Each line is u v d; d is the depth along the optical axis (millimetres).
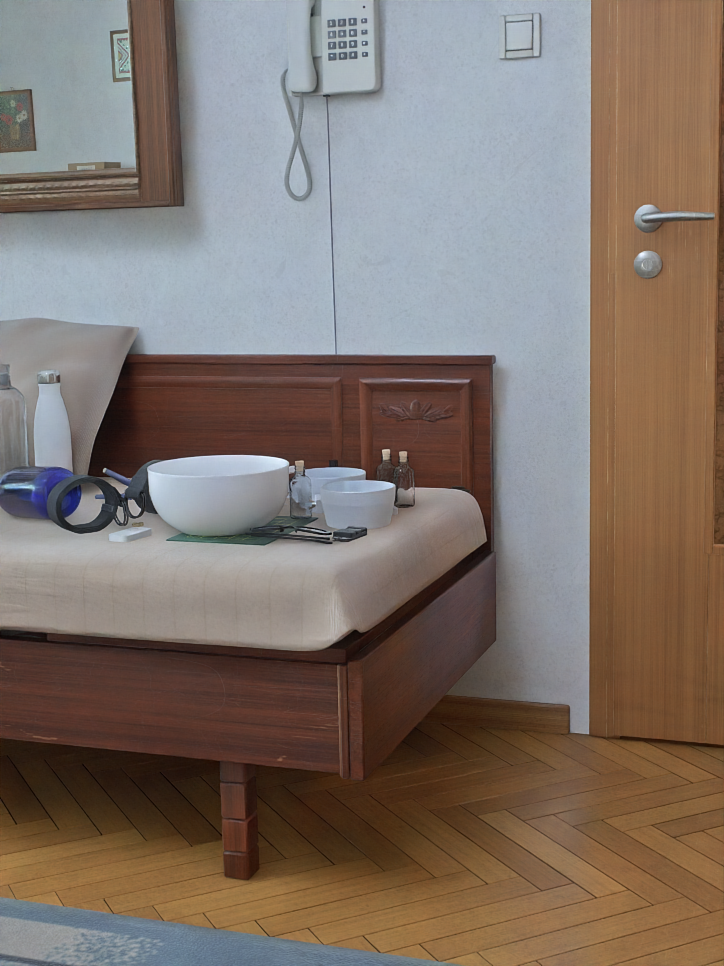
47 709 2298
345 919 2108
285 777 2687
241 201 2953
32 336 3003
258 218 2947
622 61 2634
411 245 2849
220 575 2144
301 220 2917
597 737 2868
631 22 2618
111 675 2248
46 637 2475
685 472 2715
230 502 2317
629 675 2813
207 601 2144
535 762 2736
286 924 2096
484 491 2828
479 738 2878
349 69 2796
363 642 2184
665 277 2670
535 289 2781
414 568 2369
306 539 2319
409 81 2798
